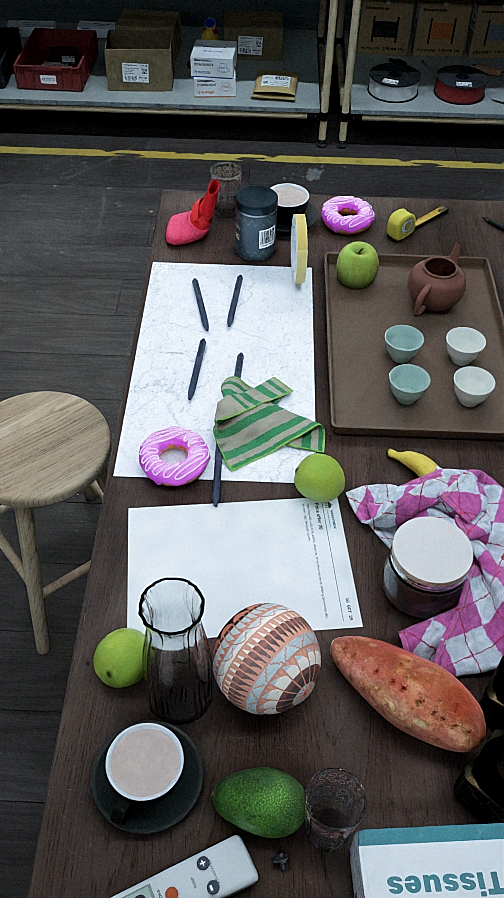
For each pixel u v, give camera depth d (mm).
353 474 1216
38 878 854
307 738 955
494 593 1030
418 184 3111
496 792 849
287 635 907
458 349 1384
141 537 1136
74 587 1939
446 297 1410
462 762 939
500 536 1091
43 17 3671
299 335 1416
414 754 945
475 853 809
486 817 882
